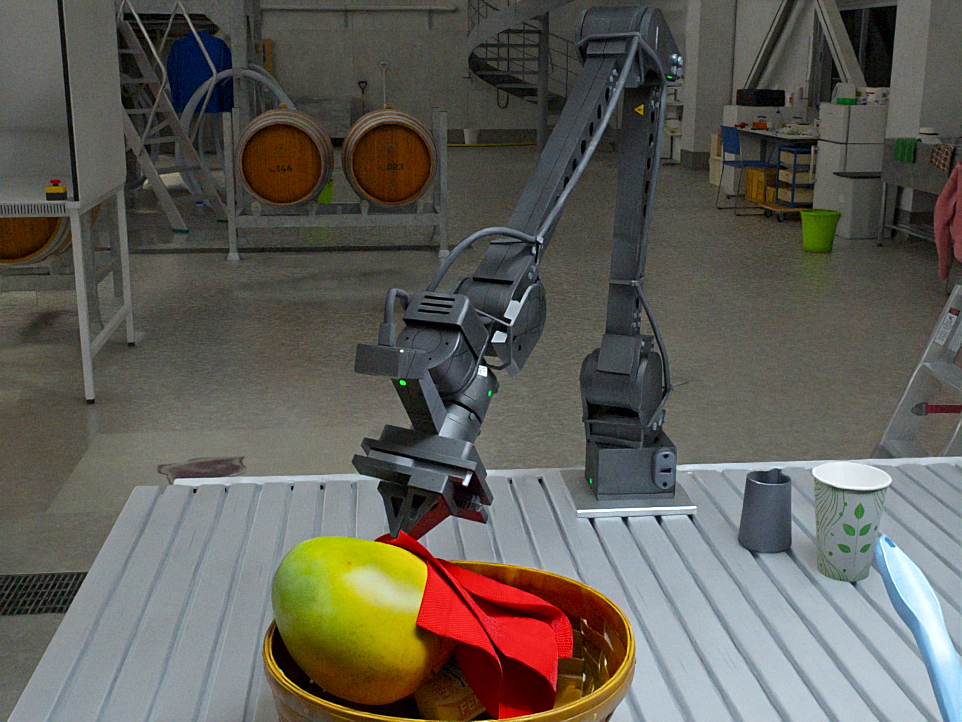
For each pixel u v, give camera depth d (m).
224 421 4.688
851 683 1.062
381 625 0.892
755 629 1.141
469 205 11.544
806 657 1.087
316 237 9.472
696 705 1.006
